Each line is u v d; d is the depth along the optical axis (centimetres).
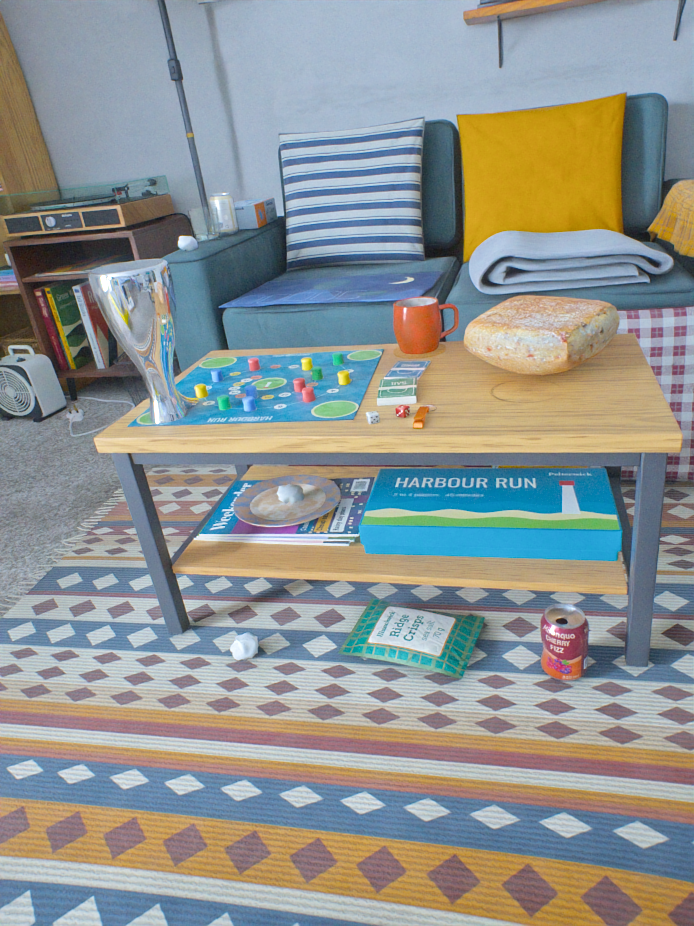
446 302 163.1
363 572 110.5
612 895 76.2
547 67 207.1
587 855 80.0
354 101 222.5
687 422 144.2
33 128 243.4
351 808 88.4
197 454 104.1
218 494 172.4
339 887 79.5
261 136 233.7
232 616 126.9
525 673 106.5
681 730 94.1
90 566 148.0
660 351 142.8
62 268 240.1
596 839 81.6
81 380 267.7
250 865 83.0
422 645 109.7
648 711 97.5
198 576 140.1
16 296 281.4
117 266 99.6
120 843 87.6
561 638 99.6
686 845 80.3
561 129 183.3
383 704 103.7
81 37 231.5
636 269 150.7
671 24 196.8
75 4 227.3
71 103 242.2
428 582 107.9
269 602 129.5
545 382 106.0
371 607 122.1
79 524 166.8
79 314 250.3
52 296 236.5
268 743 99.3
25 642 126.6
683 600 118.1
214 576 139.4
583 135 183.1
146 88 234.4
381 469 130.4
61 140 249.2
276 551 119.0
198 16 220.8
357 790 90.7
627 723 96.0
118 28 227.6
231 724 103.3
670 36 198.0
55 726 106.8
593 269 154.9
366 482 135.2
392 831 85.0
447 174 204.2
